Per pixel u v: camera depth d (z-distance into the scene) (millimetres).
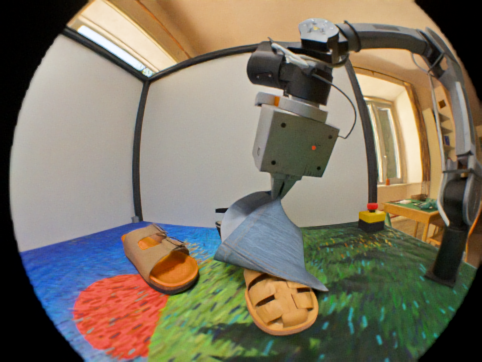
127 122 552
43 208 132
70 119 234
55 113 152
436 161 984
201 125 577
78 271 130
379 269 182
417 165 1349
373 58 1128
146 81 601
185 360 66
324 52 138
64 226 220
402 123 1591
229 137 560
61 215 214
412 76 1027
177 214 600
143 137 629
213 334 113
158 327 104
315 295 173
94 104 336
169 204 606
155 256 200
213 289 206
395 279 137
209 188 575
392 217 1333
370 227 352
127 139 567
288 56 142
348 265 231
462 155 56
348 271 212
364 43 123
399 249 214
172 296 173
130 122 572
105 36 336
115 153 500
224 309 160
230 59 556
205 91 574
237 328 125
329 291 174
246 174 552
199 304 166
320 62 151
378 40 105
